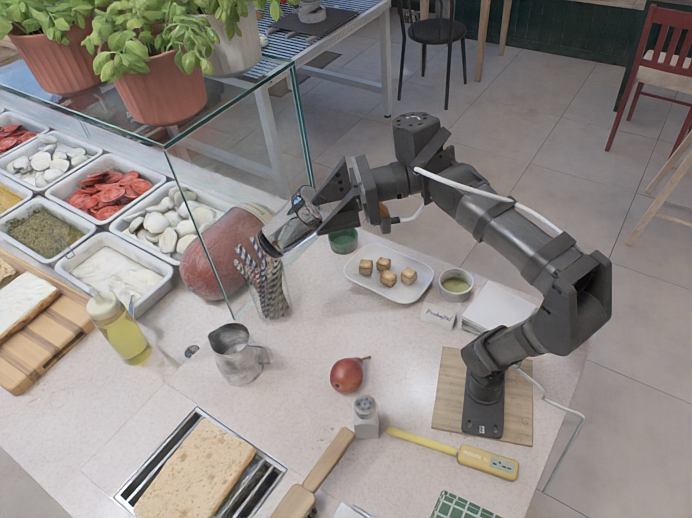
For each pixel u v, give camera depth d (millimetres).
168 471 899
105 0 910
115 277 1293
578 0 3601
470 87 3685
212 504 851
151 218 1363
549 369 1008
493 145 3139
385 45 3091
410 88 3742
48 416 1017
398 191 781
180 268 1198
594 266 611
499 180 2886
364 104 3624
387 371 1033
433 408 968
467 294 1133
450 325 1087
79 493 901
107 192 1535
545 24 3862
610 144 2967
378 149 3202
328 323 1132
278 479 895
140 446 957
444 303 1147
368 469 895
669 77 2680
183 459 917
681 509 1610
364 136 3323
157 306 1270
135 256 1337
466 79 3694
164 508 853
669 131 3108
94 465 937
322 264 1264
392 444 924
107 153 1744
